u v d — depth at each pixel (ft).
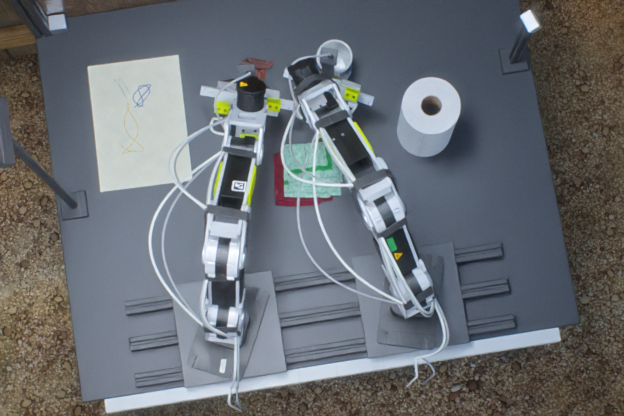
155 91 10.721
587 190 13.177
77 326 10.424
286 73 10.230
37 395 12.894
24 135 13.310
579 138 13.262
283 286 10.362
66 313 13.020
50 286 13.064
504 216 10.538
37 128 13.321
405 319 10.260
